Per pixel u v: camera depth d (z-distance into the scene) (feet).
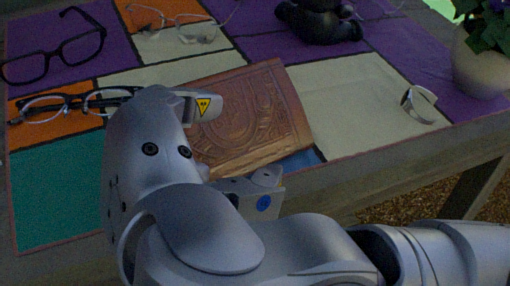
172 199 0.561
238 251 0.486
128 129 0.683
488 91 1.530
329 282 0.503
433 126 1.476
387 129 1.447
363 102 1.537
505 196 5.199
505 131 1.499
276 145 1.269
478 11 1.569
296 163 1.315
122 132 0.694
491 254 0.587
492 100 1.623
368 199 1.278
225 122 1.201
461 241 0.601
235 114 1.215
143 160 0.643
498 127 1.511
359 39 1.783
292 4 1.846
